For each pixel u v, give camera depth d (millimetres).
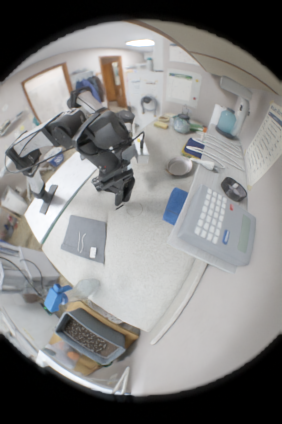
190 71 422
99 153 218
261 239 136
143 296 343
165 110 931
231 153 312
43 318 563
